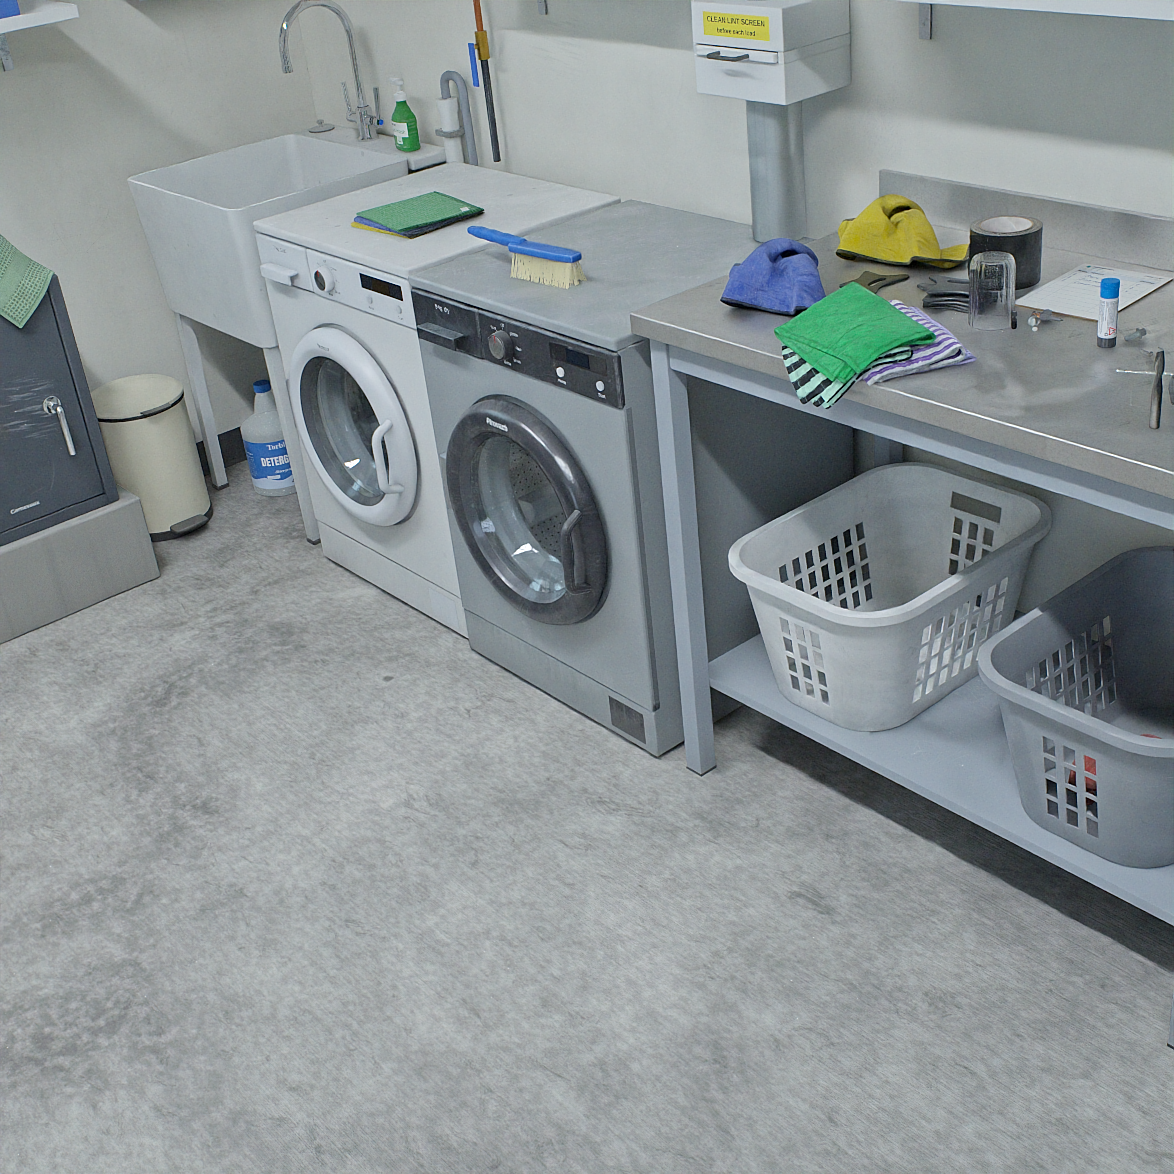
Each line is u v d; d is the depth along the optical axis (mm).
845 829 2707
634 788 2871
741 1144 2140
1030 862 2583
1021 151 2529
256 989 2506
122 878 2792
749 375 2348
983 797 2429
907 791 2781
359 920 2628
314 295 3292
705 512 2790
